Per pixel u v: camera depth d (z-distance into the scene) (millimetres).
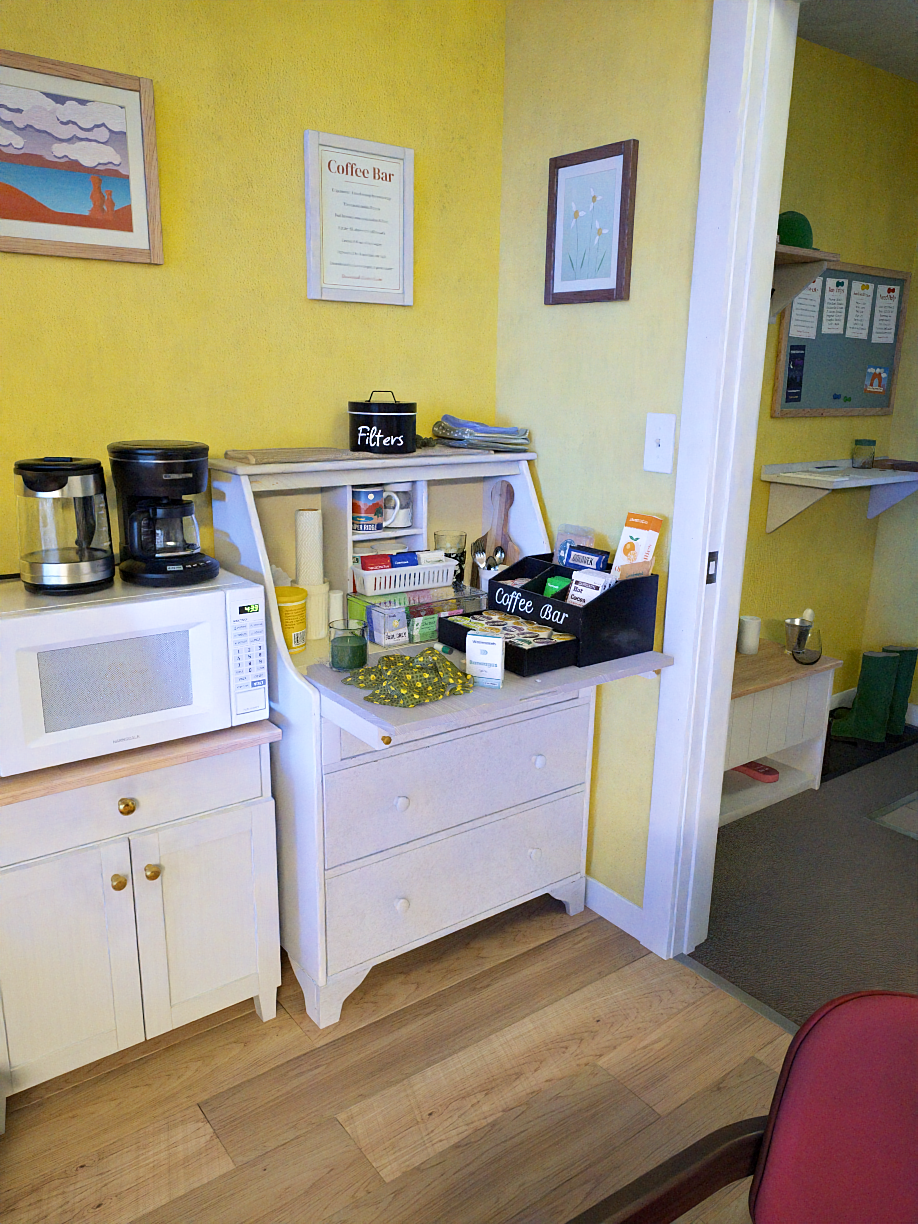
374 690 1725
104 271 1804
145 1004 1765
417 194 2177
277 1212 1532
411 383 2280
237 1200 1552
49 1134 1676
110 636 1589
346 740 1833
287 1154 1645
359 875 1928
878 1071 802
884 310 3429
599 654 1938
